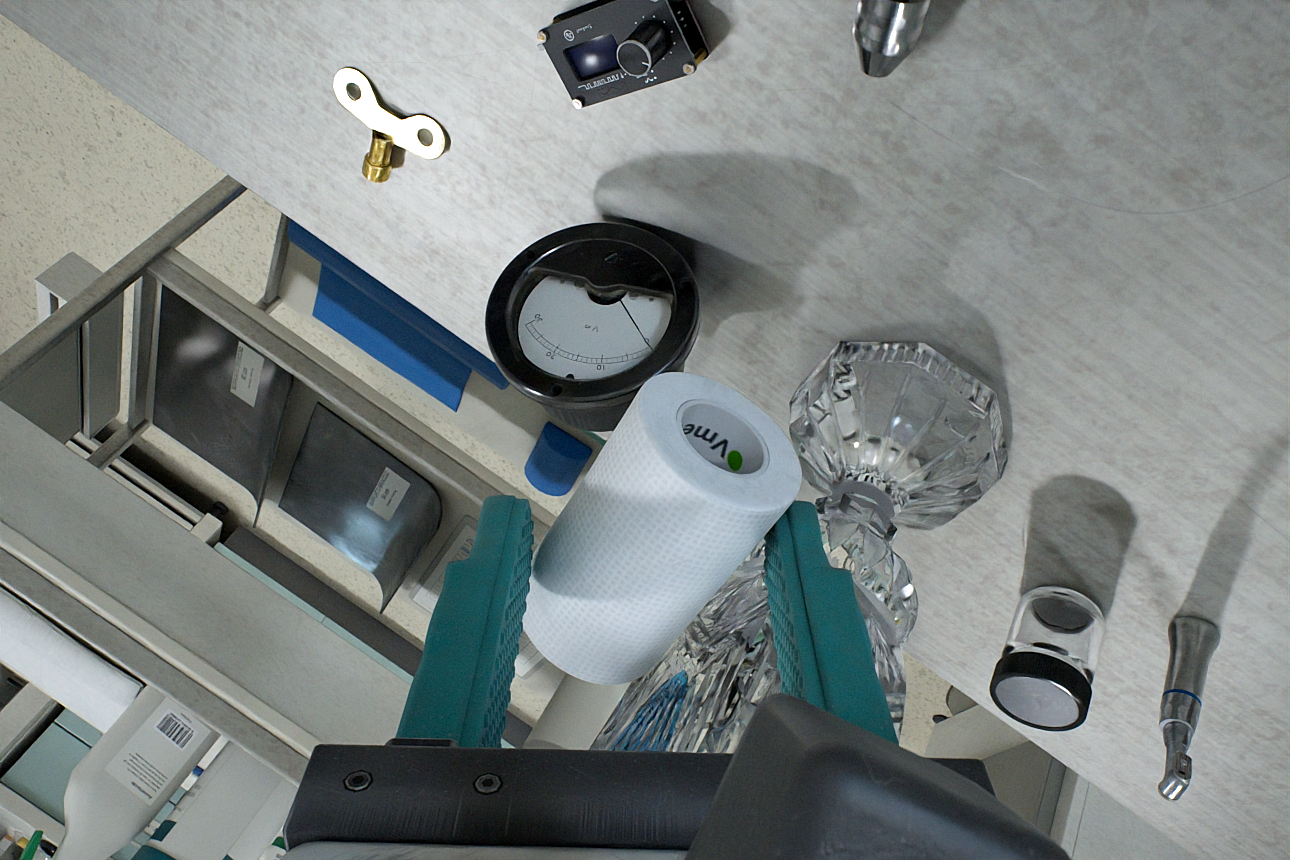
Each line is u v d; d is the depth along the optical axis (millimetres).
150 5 529
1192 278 385
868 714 211
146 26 541
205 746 1234
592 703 1414
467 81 473
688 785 180
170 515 2993
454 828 172
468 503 1506
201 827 1171
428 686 218
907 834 86
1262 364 395
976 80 372
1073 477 468
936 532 528
